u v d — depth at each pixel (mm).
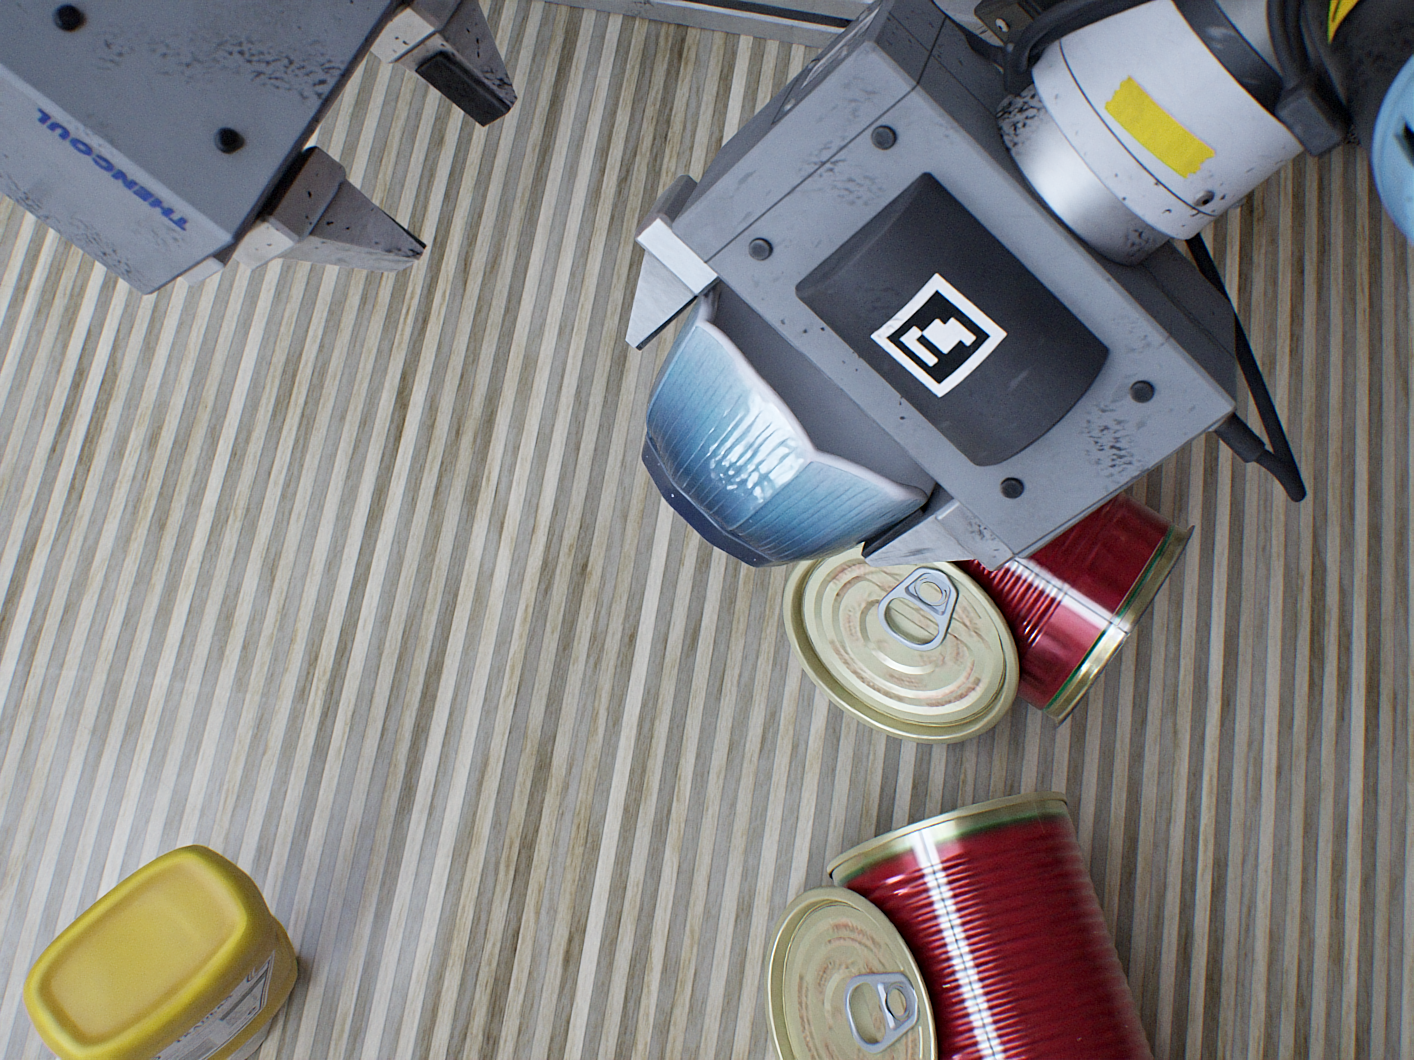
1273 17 389
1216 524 739
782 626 712
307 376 742
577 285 764
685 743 693
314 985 652
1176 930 675
